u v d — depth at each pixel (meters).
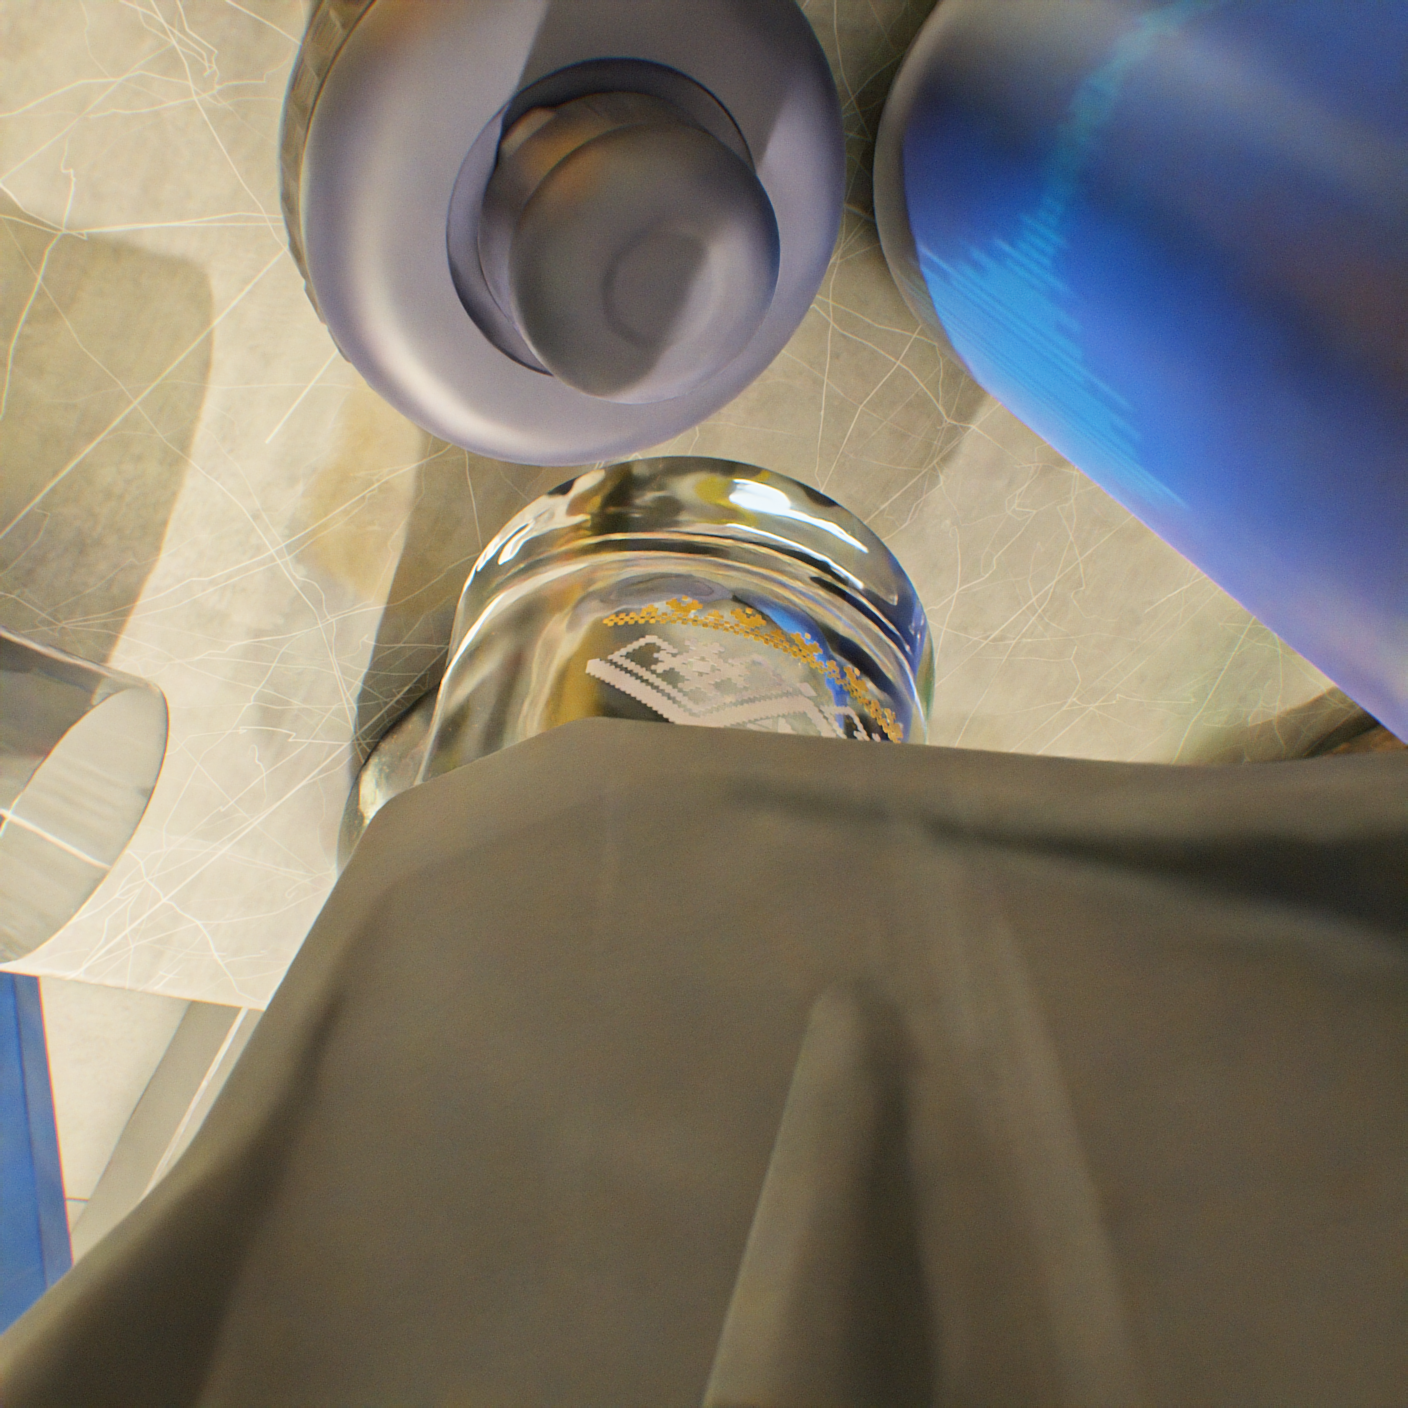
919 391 0.292
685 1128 0.051
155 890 0.291
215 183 0.232
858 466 0.296
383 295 0.204
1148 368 0.199
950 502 0.307
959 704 0.335
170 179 0.230
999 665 0.333
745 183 0.193
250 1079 0.061
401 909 0.071
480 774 0.080
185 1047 1.434
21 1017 0.842
